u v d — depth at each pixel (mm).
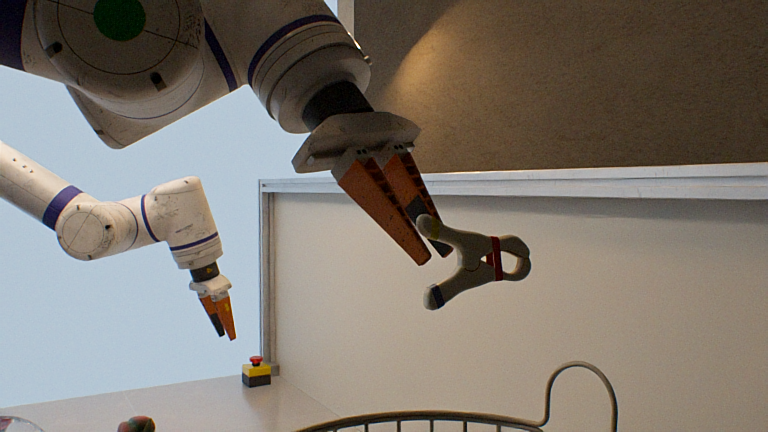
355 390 1638
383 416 769
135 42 412
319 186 1722
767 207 742
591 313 969
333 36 561
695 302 822
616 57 1152
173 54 418
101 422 1681
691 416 831
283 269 2046
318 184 1727
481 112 1489
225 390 1944
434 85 1654
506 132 1415
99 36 406
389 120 579
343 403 1699
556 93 1282
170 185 1288
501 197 1139
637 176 845
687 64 1031
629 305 910
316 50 552
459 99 1562
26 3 418
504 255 1136
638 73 1112
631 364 909
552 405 1043
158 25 415
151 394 1908
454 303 1266
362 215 1585
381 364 1520
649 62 1092
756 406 758
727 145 976
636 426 904
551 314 1041
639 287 894
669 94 1060
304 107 568
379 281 1520
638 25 1110
